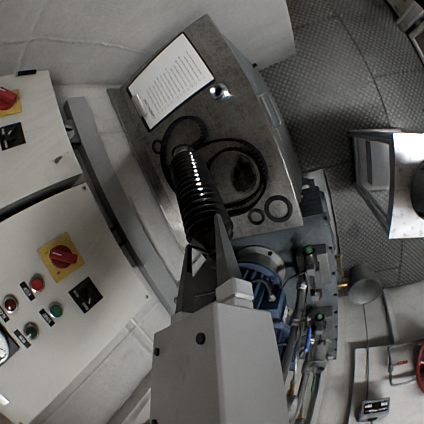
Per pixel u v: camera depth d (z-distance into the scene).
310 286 0.627
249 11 0.403
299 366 1.079
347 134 0.950
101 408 0.330
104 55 0.410
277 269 0.774
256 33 0.563
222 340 0.072
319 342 0.715
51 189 0.306
